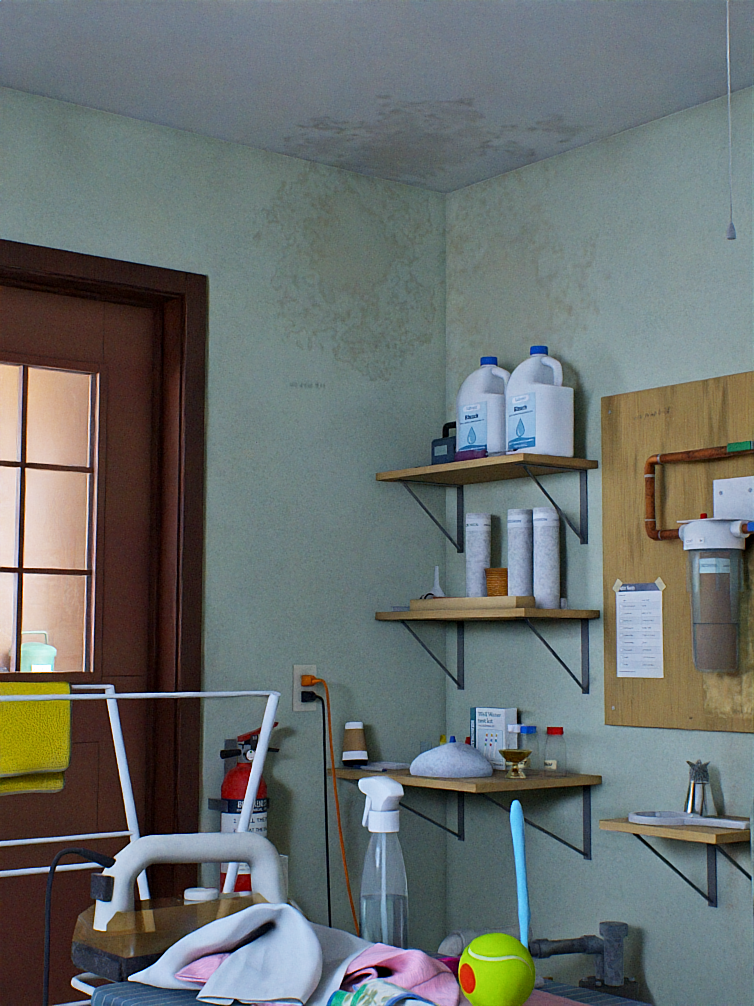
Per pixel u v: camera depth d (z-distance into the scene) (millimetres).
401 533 4079
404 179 4134
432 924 4046
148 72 3377
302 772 3829
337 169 4036
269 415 3847
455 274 4211
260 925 1491
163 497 3719
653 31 3147
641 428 3619
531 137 3794
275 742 3786
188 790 3610
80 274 3535
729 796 3376
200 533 3681
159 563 3715
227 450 3763
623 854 3606
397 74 3383
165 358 3752
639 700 3572
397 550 4066
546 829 3808
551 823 3796
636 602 3596
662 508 3553
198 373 3710
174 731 3615
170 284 3681
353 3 3014
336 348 3991
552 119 3666
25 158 3489
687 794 3334
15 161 3473
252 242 3854
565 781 3597
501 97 3521
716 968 3377
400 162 3990
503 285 4055
